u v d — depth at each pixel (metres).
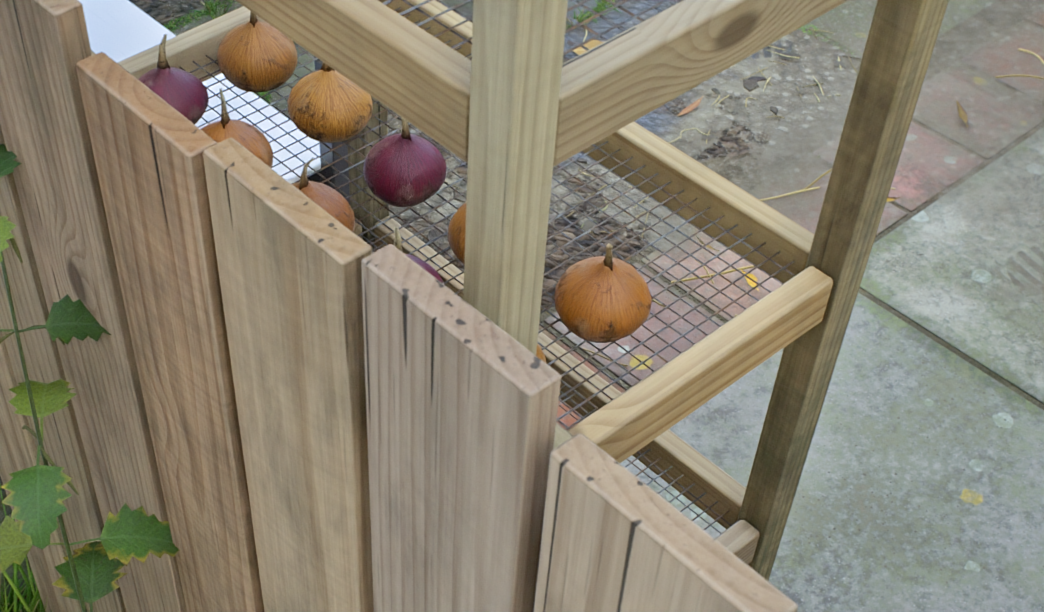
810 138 2.388
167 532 1.124
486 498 0.671
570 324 0.993
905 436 1.948
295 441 0.821
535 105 0.667
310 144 2.026
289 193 0.702
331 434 0.776
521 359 0.609
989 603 1.765
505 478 0.647
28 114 0.898
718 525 1.849
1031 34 2.586
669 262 2.187
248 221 0.724
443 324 0.624
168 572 1.178
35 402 1.073
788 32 0.789
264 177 0.711
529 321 0.776
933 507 1.866
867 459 1.922
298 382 0.776
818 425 1.963
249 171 0.714
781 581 1.790
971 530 1.841
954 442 1.941
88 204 0.894
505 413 0.618
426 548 0.752
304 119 1.141
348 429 0.755
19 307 1.133
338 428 0.765
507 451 0.633
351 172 1.506
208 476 0.974
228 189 0.724
